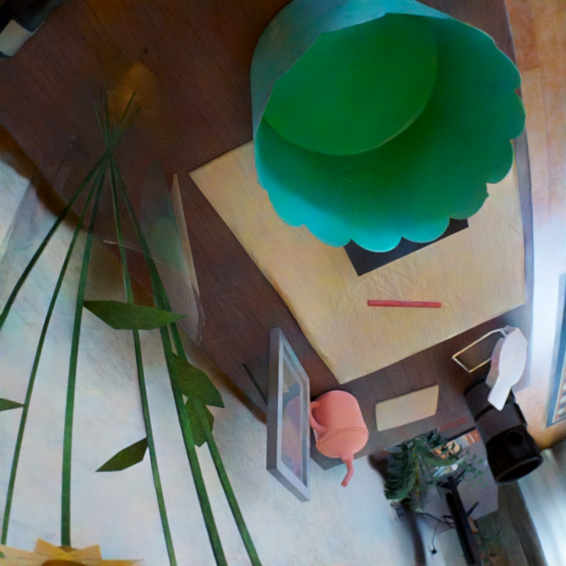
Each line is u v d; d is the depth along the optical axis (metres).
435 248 0.575
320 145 0.451
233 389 0.760
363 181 0.435
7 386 0.312
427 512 2.561
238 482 0.623
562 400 3.112
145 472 0.434
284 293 0.582
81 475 0.346
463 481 2.284
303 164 0.430
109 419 0.418
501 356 0.685
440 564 3.196
